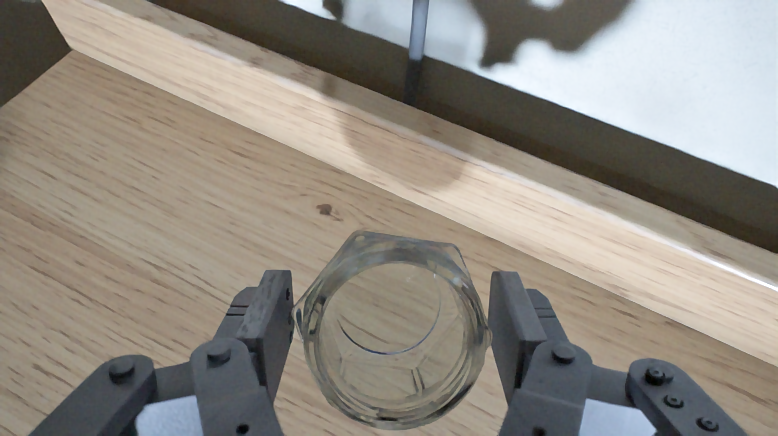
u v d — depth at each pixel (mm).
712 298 214
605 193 215
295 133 276
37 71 561
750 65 195
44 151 289
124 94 311
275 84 252
